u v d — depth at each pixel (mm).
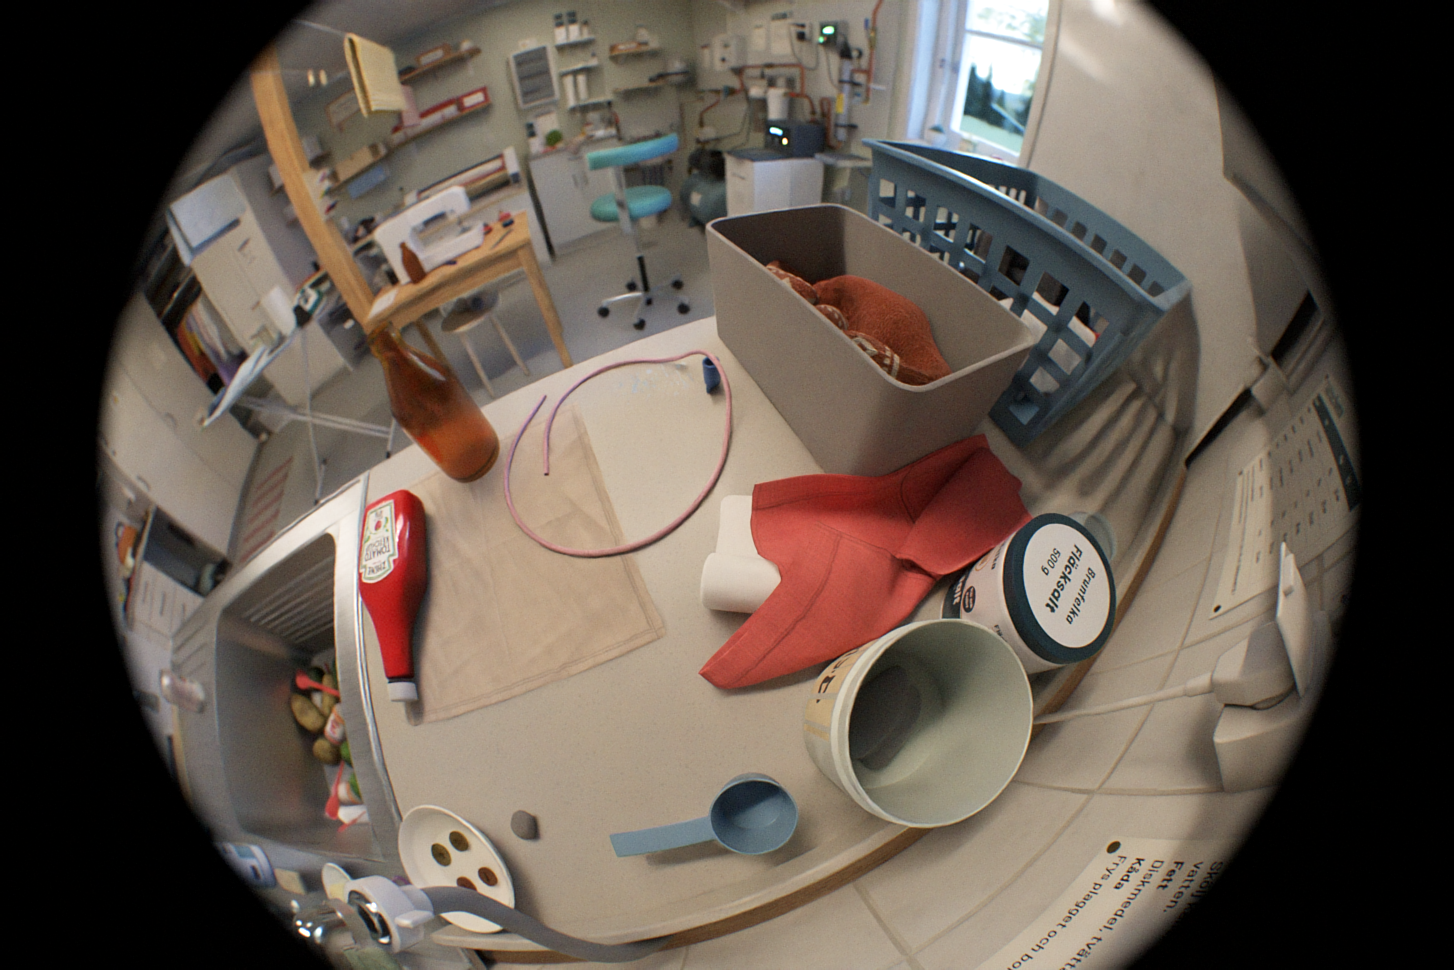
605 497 348
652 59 1765
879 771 213
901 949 85
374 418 1732
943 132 969
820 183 1562
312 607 385
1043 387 367
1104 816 84
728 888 165
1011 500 319
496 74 1360
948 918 93
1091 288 196
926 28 638
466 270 1109
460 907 67
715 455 370
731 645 246
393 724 220
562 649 273
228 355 1118
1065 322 238
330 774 320
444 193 928
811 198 1622
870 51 829
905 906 125
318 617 402
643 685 260
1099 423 387
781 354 327
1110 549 289
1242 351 196
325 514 343
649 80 1884
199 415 901
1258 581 81
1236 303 177
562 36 1282
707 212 2270
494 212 1899
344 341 1940
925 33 660
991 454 333
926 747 218
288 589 332
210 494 992
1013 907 71
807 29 981
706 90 1840
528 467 369
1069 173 368
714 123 2215
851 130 1296
